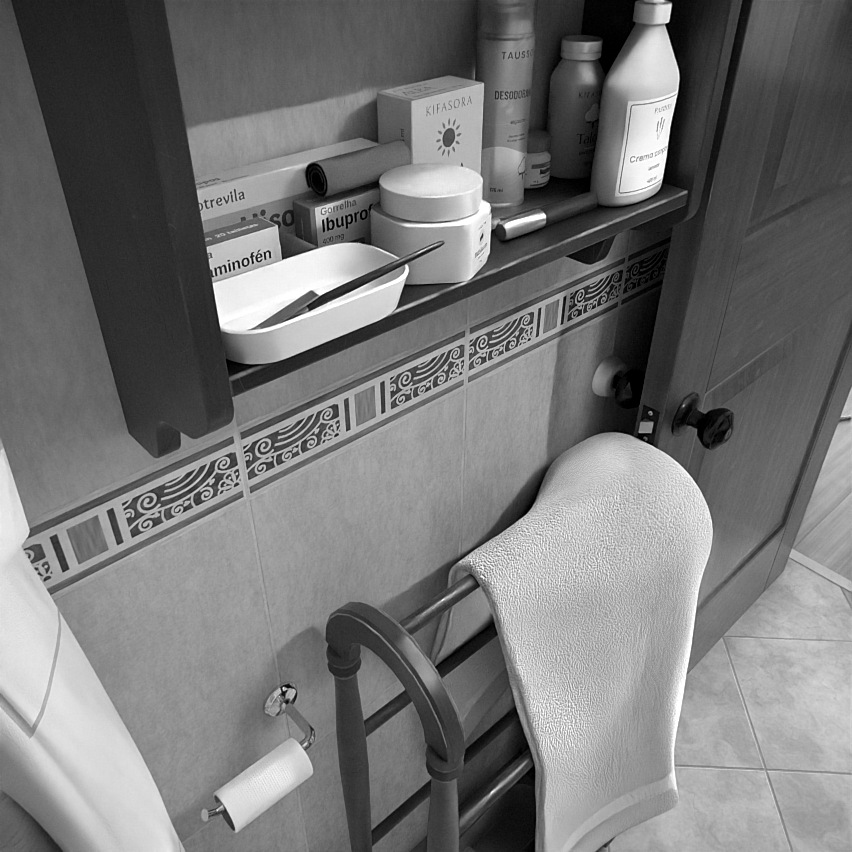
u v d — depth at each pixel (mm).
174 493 715
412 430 911
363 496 902
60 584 674
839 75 972
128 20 371
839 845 1452
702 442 1048
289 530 842
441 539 1055
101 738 655
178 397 526
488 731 1361
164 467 695
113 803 667
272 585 862
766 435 1403
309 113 640
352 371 802
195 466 718
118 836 673
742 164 887
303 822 1132
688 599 1069
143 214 448
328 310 519
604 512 995
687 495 1022
